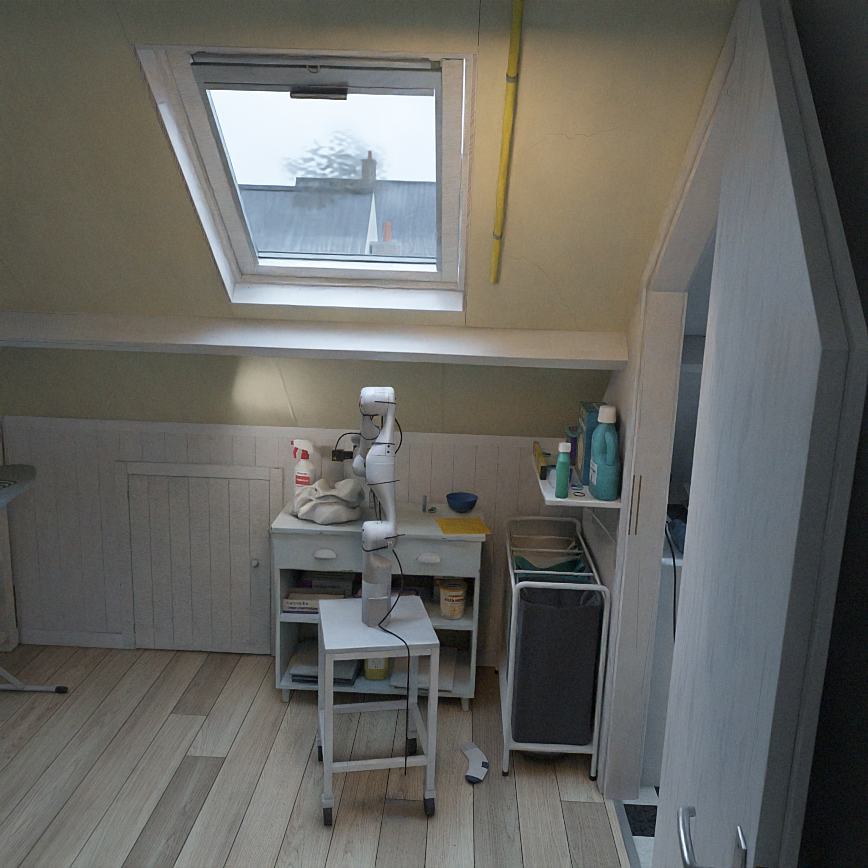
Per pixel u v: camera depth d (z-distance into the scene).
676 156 2.026
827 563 0.788
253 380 3.096
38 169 2.171
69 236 2.407
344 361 2.945
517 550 3.270
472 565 3.076
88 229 2.375
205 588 3.579
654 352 2.431
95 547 3.572
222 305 2.676
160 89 1.975
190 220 2.320
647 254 2.354
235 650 3.636
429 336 2.703
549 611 2.724
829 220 0.869
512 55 1.758
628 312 2.603
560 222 2.254
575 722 2.828
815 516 0.794
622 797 2.740
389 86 1.998
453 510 3.344
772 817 0.864
